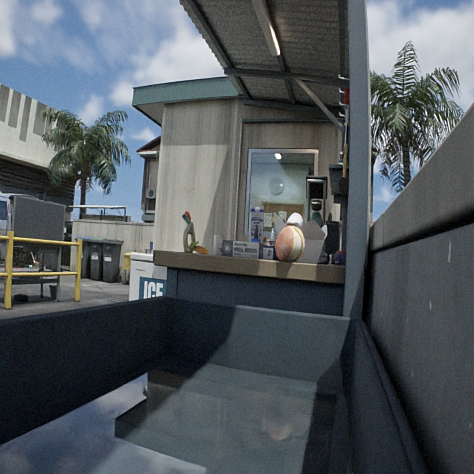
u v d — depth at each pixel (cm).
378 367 40.9
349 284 84.8
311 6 207.9
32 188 1758.8
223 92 384.9
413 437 22.6
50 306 515.5
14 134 1621.4
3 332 42.1
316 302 96.1
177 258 106.3
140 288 346.1
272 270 97.7
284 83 329.5
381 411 28.8
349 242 85.2
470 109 19.3
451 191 23.7
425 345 30.7
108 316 67.0
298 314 82.3
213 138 396.7
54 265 976.5
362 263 84.1
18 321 45.1
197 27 259.9
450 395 22.0
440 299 27.1
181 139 408.7
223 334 87.3
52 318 51.9
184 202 403.9
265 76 302.1
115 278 969.2
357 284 84.2
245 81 342.8
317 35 237.8
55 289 589.4
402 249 46.8
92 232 1051.0
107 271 955.0
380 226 69.3
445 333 24.9
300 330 81.8
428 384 28.2
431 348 28.5
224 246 117.1
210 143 397.5
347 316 84.6
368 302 93.6
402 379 39.9
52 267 969.7
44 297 586.1
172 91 404.3
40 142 1804.9
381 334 62.8
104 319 65.8
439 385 24.9
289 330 82.5
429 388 27.7
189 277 107.5
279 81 325.3
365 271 90.3
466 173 20.3
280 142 373.9
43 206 522.7
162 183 413.5
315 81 288.2
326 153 359.0
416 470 18.3
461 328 21.3
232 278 103.5
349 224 85.4
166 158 413.5
